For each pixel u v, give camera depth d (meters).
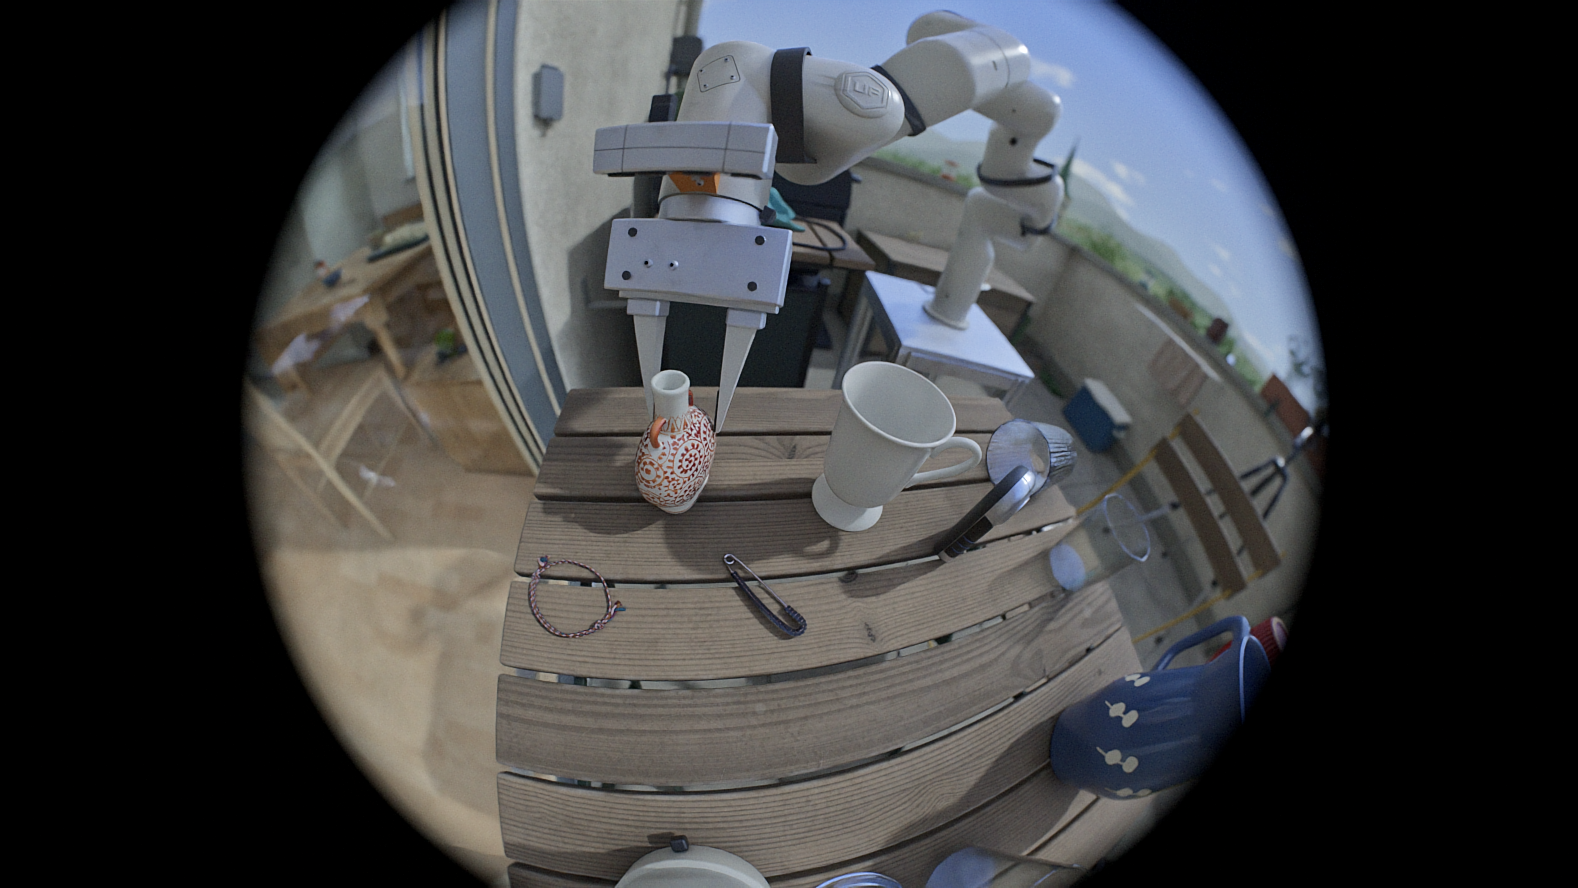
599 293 0.849
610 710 0.157
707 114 0.148
